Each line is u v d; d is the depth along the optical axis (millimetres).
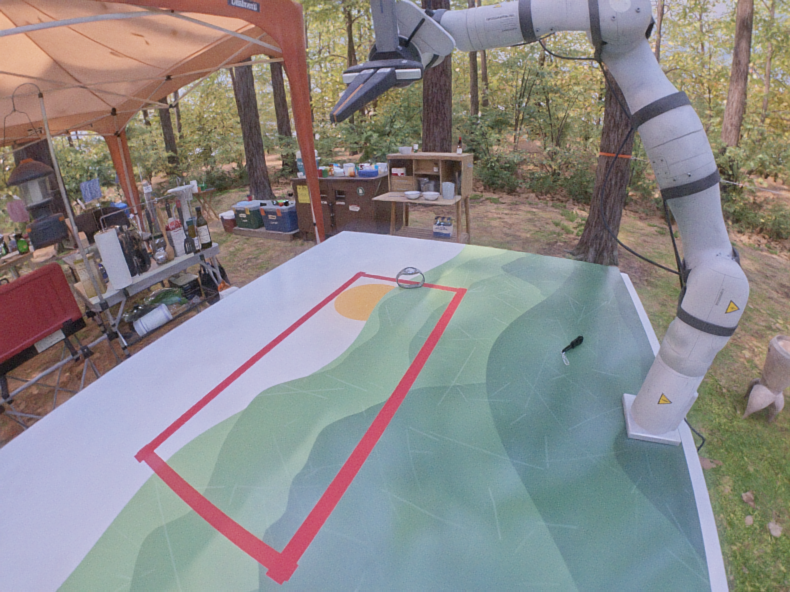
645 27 276
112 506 358
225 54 1664
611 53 349
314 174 1723
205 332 831
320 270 1187
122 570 275
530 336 771
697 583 233
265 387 642
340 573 323
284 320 882
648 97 329
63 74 1643
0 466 353
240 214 4529
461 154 2985
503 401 588
